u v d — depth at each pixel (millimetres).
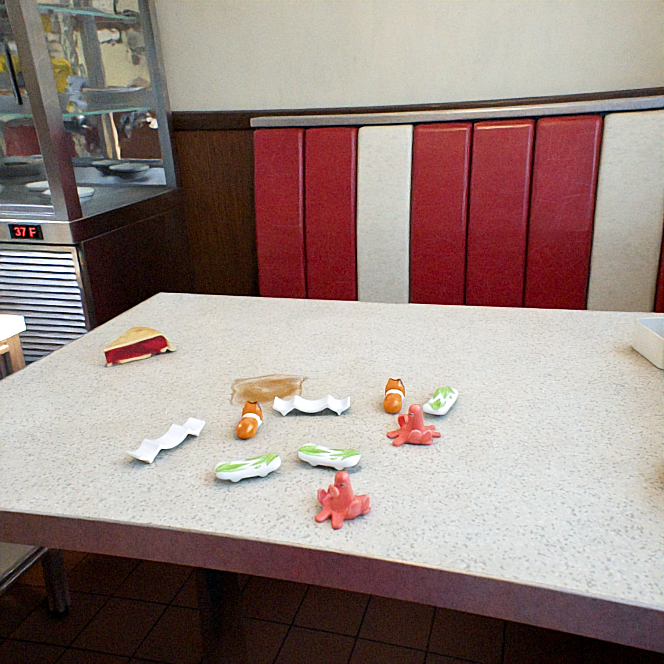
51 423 923
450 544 649
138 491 759
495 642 1554
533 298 1677
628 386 943
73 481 787
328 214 1768
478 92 1720
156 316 1315
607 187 1579
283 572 671
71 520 724
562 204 1610
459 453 797
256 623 1634
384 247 1746
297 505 717
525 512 691
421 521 683
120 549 719
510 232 1651
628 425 845
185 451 833
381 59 1757
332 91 1815
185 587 1759
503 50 1676
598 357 1037
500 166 1634
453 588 622
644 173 1556
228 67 1872
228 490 750
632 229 1579
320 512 695
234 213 2008
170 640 1606
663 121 1532
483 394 937
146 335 1112
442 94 1744
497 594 611
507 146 1623
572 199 1602
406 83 1758
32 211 1608
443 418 878
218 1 1824
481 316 1229
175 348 1137
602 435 825
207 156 1972
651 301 1610
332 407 895
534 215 1630
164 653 1574
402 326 1200
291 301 1365
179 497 743
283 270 1840
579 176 1591
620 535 656
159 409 942
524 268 1674
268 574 677
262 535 674
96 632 1647
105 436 880
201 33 1863
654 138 1541
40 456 844
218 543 682
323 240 1786
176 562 705
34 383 1048
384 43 1743
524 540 652
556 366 1013
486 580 609
